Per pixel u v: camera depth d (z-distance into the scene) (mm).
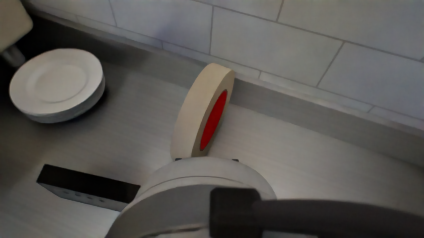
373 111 321
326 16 249
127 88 404
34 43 451
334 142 368
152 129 364
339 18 246
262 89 346
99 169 326
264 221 51
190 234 57
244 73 351
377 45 253
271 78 340
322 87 321
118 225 74
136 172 327
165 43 362
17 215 290
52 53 392
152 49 370
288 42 288
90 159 333
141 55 384
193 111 241
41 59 384
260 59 322
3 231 281
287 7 256
